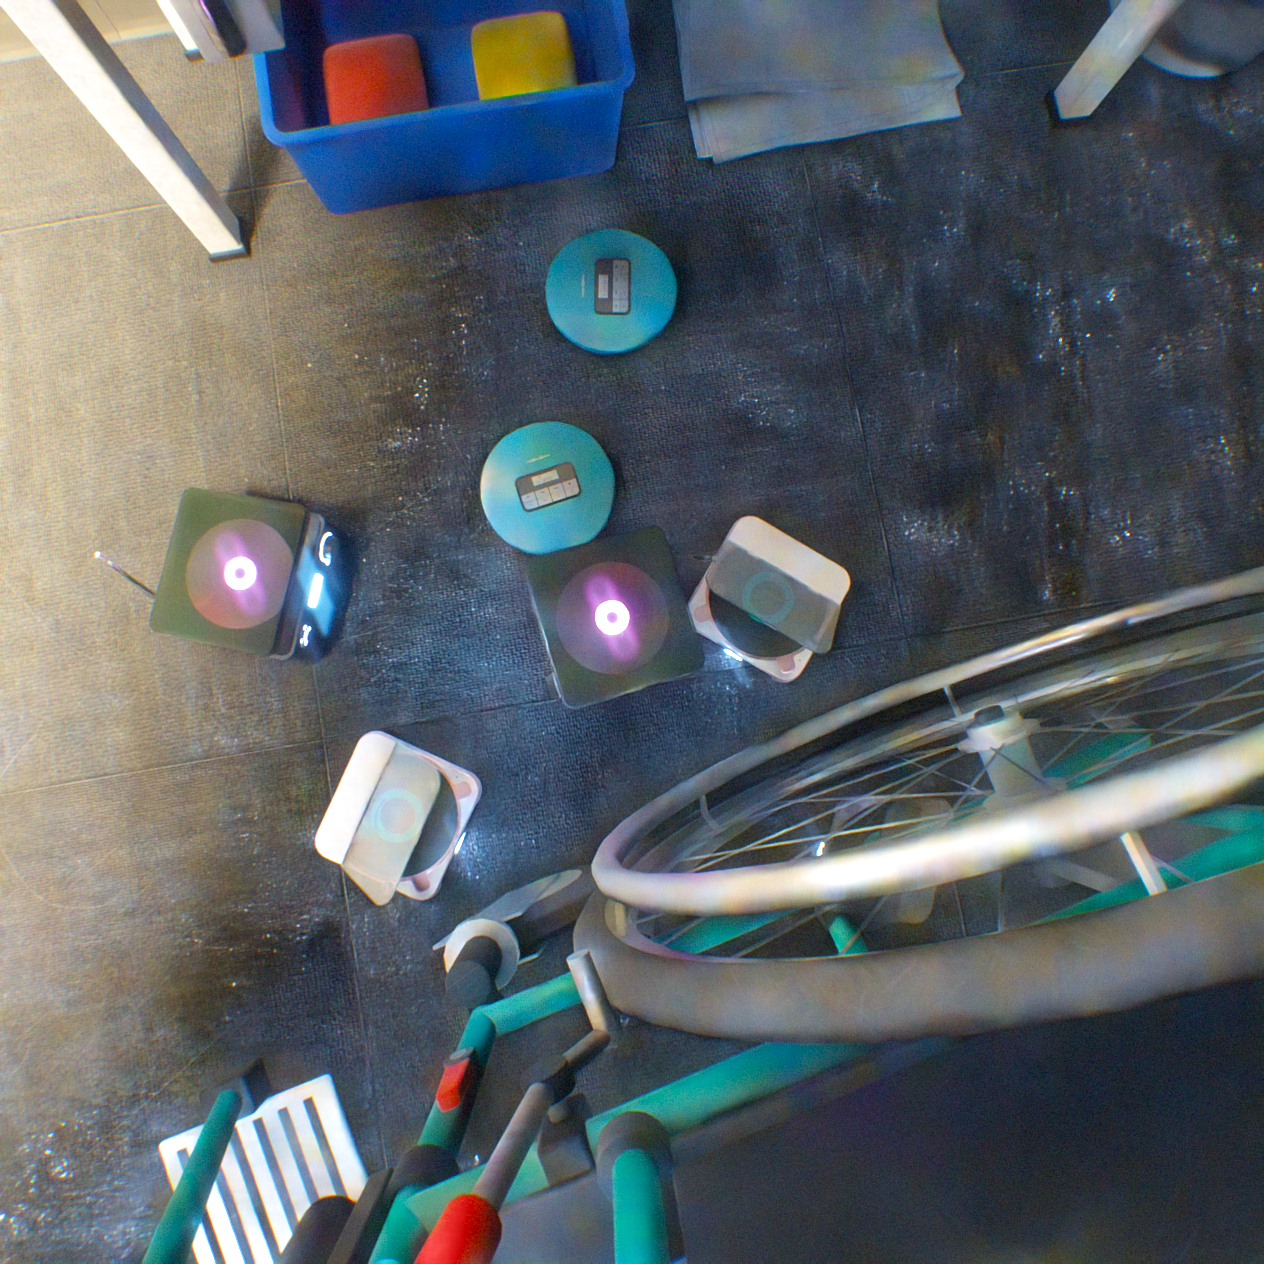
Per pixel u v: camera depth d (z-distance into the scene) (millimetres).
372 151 781
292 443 853
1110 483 856
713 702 830
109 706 824
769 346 867
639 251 852
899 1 879
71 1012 795
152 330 864
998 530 850
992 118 896
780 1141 302
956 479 855
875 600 842
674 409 860
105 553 840
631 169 886
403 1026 797
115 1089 788
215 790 817
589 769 823
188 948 802
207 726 823
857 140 891
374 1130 787
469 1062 441
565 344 866
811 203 884
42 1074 789
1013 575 846
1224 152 894
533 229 878
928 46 878
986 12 908
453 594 839
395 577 840
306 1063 792
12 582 836
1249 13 807
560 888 704
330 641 833
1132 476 857
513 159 832
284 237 875
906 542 848
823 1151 287
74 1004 796
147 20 882
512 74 849
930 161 890
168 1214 431
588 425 857
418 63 864
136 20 879
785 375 864
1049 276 878
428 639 834
